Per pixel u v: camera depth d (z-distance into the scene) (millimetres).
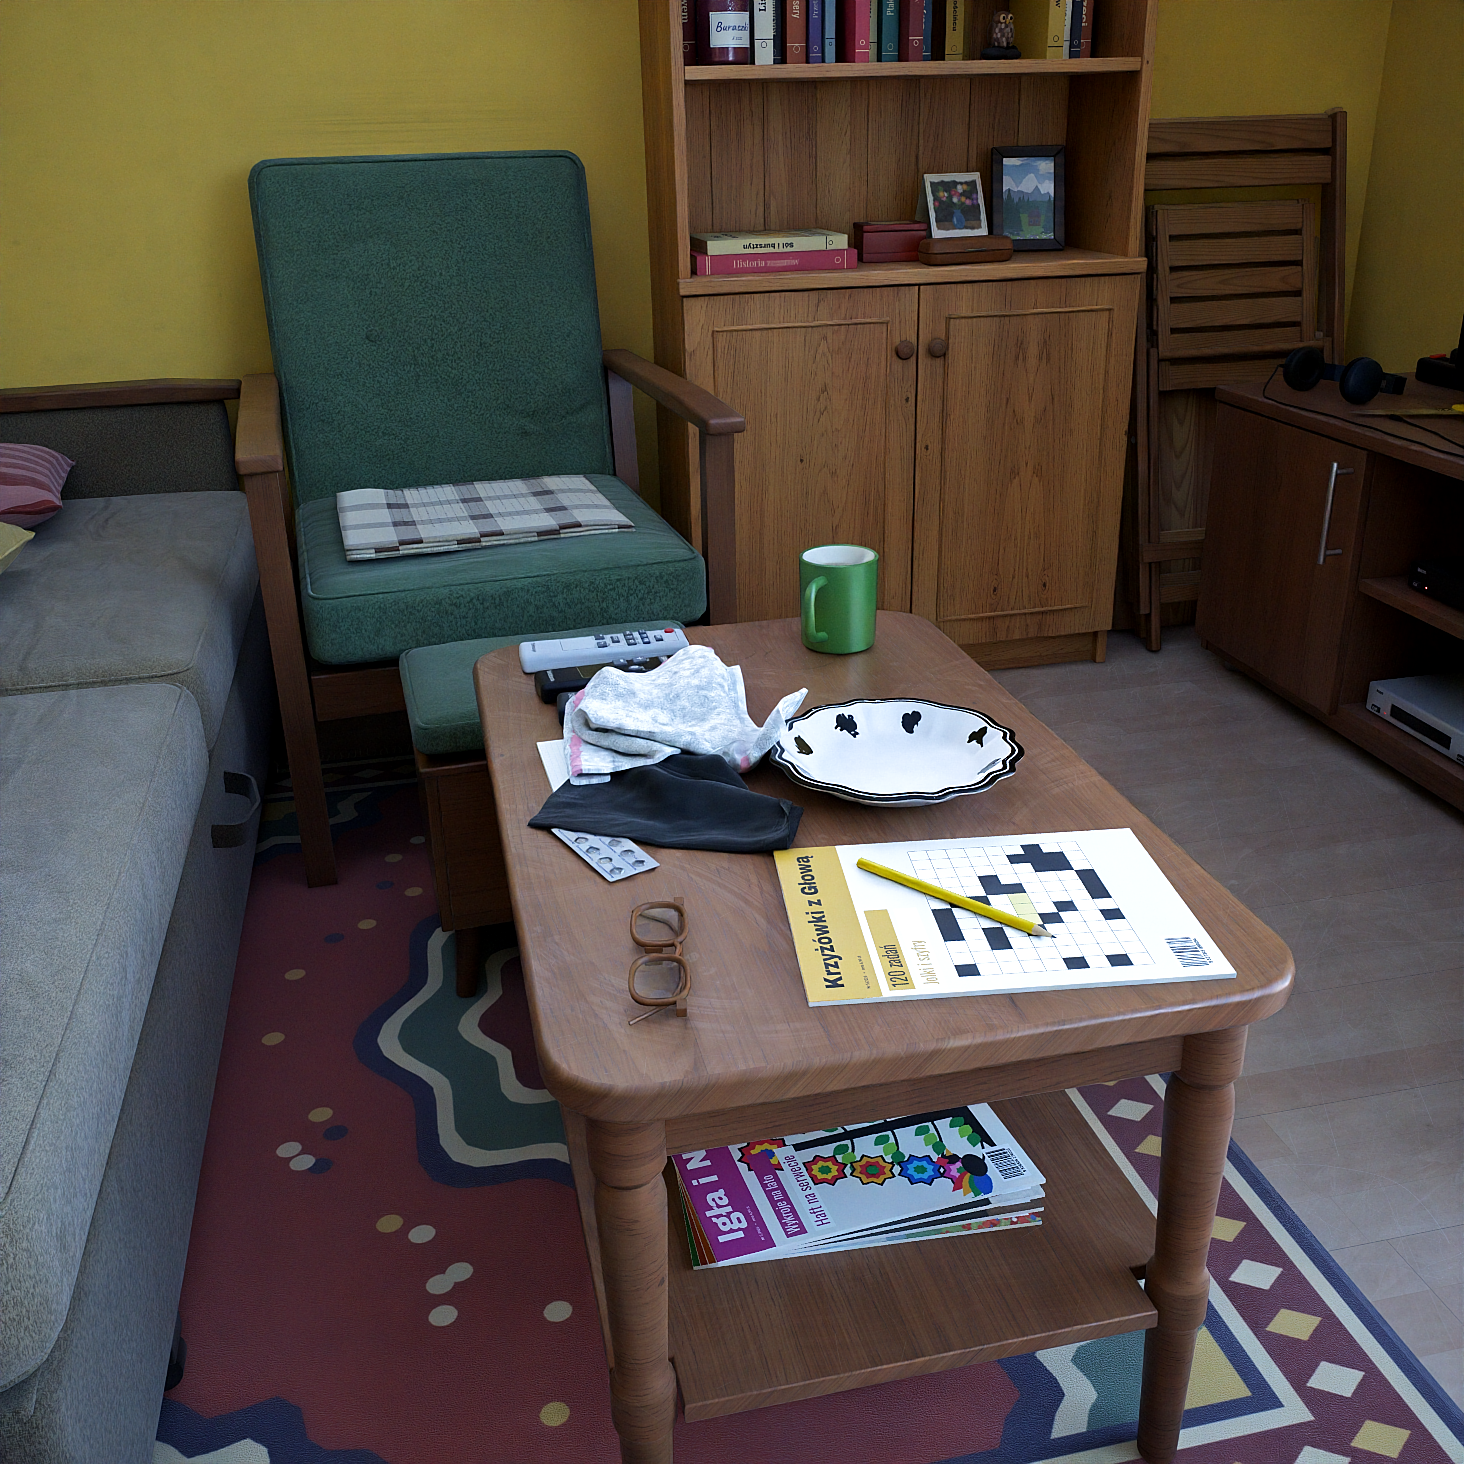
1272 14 2652
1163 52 2635
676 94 2217
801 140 2544
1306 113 2737
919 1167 1174
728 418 1907
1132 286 2476
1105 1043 896
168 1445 1166
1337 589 2283
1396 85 2705
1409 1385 1191
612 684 1306
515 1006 1731
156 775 1378
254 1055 1653
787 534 2507
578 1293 1306
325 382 2347
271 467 1762
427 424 2406
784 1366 1011
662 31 2236
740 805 1146
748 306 2345
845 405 2443
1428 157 2643
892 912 1003
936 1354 1018
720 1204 1140
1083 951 951
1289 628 2423
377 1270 1339
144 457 2408
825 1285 1080
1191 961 937
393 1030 1692
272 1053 1656
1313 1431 1152
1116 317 2491
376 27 2342
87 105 2294
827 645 1488
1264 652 2504
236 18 2294
